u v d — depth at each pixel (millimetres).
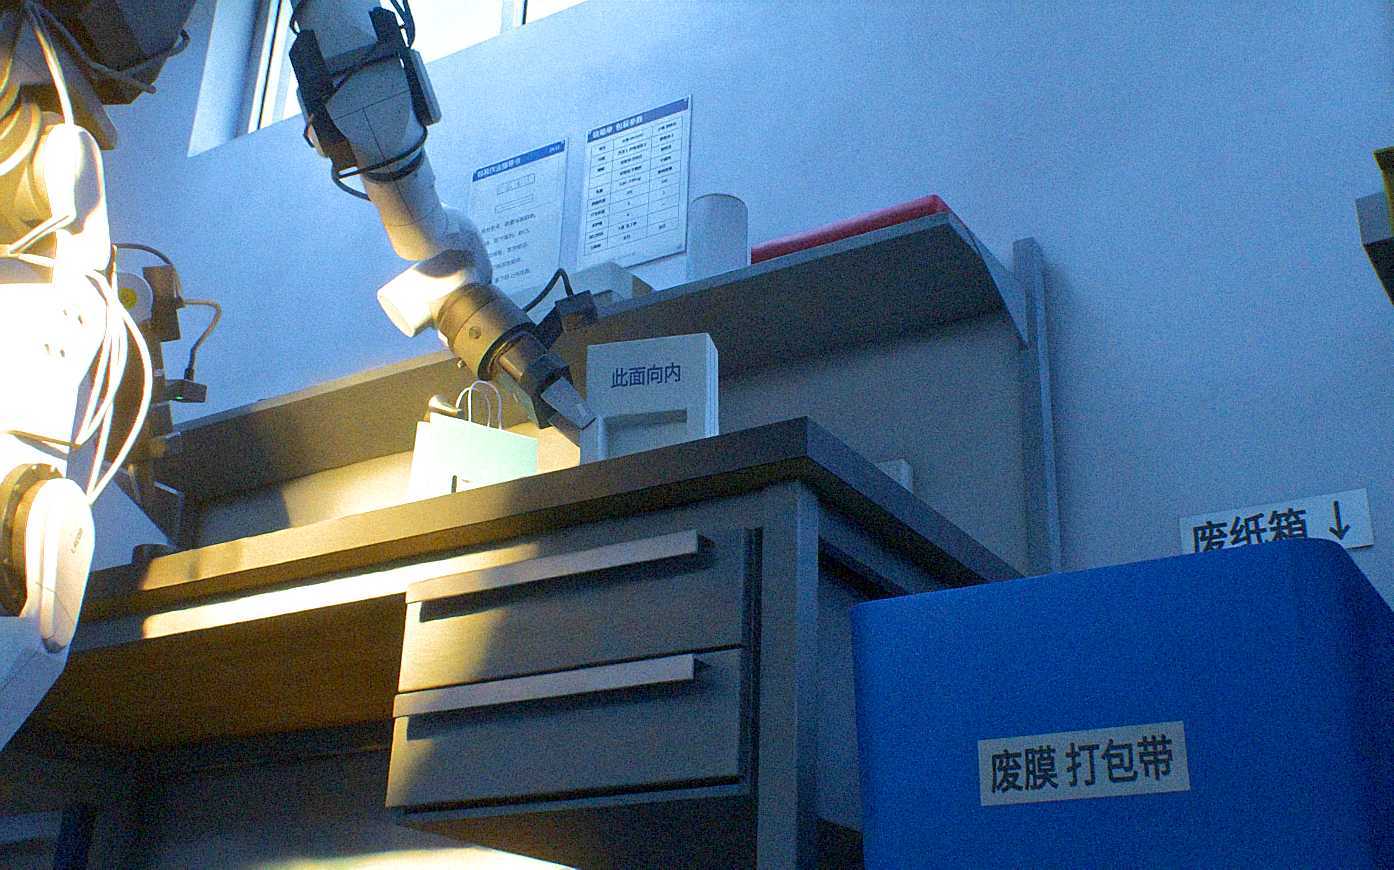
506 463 2061
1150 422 2068
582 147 2842
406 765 1638
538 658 1597
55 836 2925
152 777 2843
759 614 1511
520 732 1575
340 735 2544
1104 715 1208
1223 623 1183
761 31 2708
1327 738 1121
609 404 1742
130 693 2400
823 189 2507
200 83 3603
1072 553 2059
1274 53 2168
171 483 2965
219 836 2700
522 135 2942
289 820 2626
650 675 1474
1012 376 2202
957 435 2215
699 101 2727
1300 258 2040
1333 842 1095
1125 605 1227
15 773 2656
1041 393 2118
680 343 1752
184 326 3293
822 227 2156
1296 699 1137
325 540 1787
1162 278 2134
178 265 3386
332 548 1776
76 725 2611
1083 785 1198
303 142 3305
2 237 1523
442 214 1734
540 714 1569
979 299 2219
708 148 2674
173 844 2752
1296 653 1148
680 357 1745
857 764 1620
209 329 2080
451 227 1750
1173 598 1209
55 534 1438
